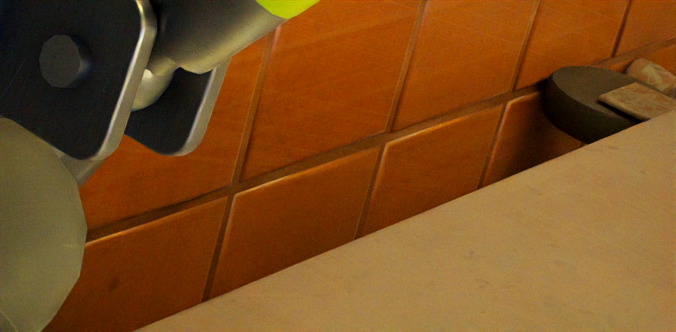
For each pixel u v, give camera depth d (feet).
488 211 2.700
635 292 2.571
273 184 3.574
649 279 2.623
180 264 3.418
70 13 1.340
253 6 1.298
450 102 4.063
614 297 2.539
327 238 3.858
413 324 2.316
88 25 1.332
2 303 0.323
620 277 2.605
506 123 4.360
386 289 2.386
